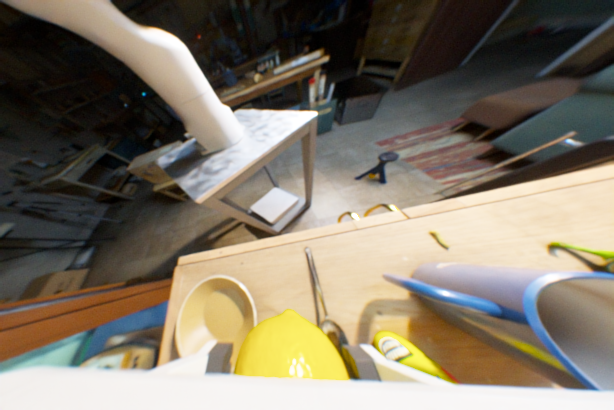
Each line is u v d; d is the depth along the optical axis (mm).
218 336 157
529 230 141
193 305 175
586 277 66
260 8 2900
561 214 141
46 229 1531
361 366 55
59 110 2102
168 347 168
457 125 1206
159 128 3545
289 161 1565
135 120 3427
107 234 1717
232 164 320
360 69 2307
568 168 258
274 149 338
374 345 121
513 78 1355
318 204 1133
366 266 160
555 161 267
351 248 176
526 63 1429
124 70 3389
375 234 177
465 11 1228
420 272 135
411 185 1010
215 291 187
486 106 925
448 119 1279
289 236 210
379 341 118
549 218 142
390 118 1516
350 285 154
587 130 603
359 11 2331
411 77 1666
